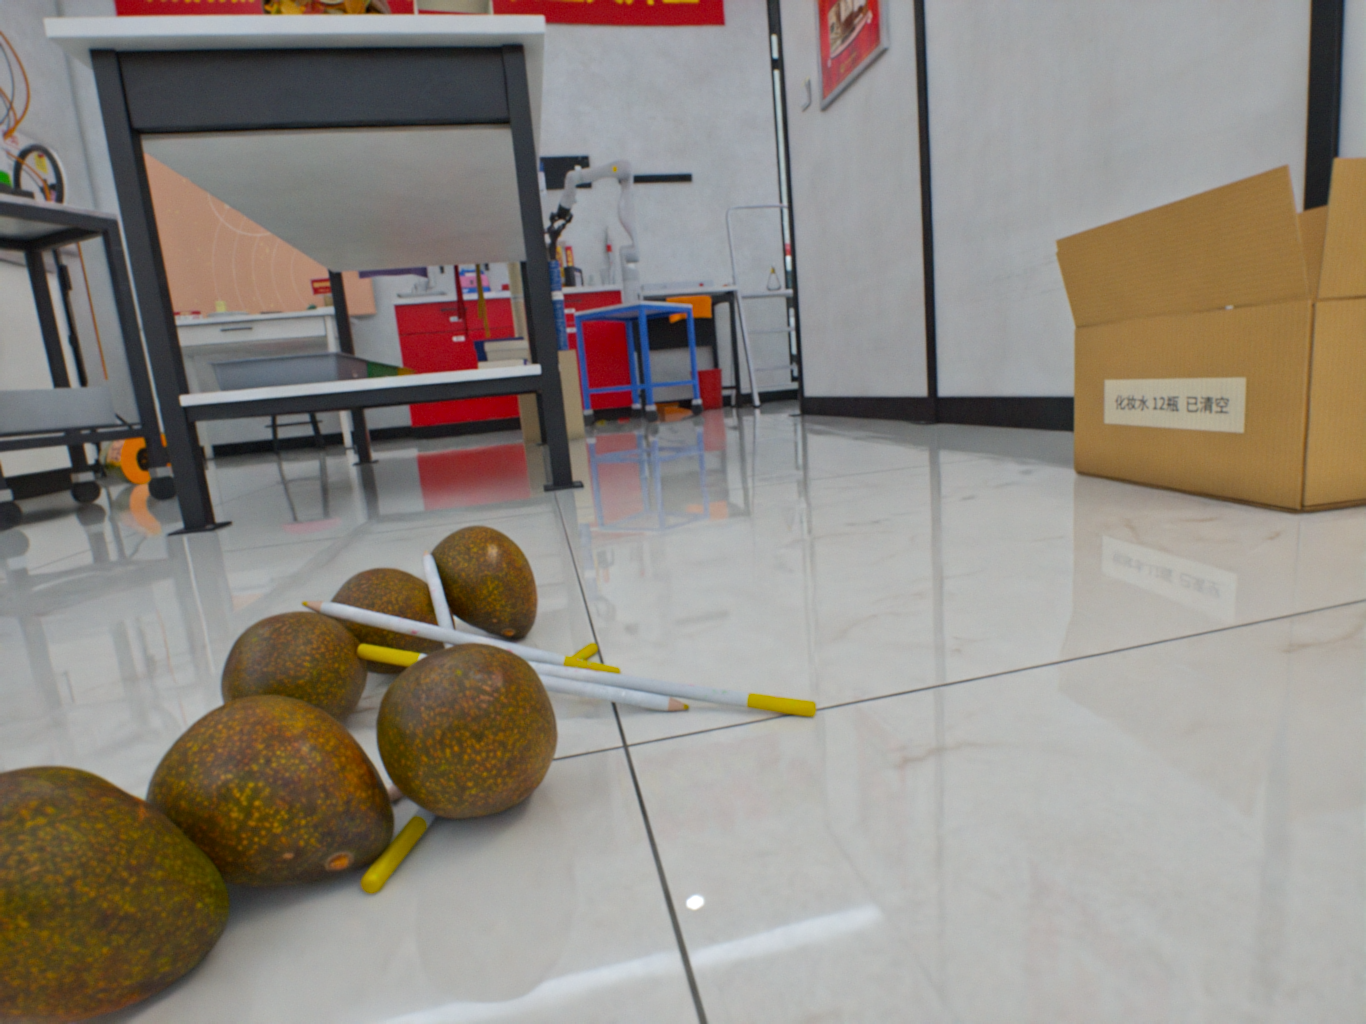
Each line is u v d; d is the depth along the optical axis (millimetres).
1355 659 386
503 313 4036
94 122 3920
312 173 1456
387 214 1821
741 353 4922
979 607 526
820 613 546
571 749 371
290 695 369
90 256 3878
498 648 308
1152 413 878
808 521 886
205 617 691
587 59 4424
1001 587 567
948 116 1888
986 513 840
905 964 218
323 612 416
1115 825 272
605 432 3158
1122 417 931
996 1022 195
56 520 1666
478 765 275
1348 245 651
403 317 3926
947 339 2025
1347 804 269
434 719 273
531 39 1258
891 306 2307
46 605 800
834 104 2513
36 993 195
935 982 210
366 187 1584
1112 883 242
